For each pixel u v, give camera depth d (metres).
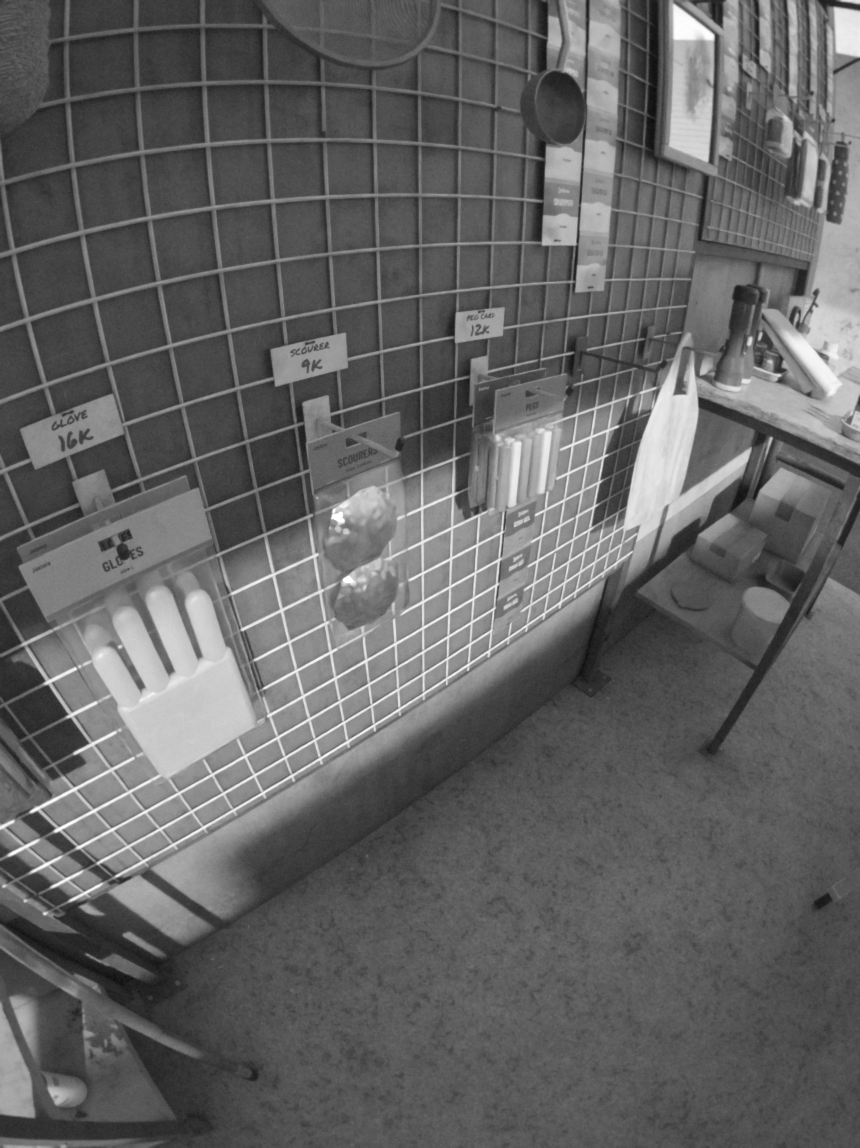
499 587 0.847
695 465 1.345
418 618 0.759
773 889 0.954
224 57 0.263
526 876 1.047
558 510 0.869
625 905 0.977
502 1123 0.637
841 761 1.199
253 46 0.268
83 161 0.249
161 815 0.605
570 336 0.673
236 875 0.869
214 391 0.413
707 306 0.986
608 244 0.619
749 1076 0.632
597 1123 0.618
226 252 0.357
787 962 0.812
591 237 0.589
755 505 1.425
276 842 0.899
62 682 0.436
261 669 0.605
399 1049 0.761
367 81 0.336
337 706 0.736
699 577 1.351
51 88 0.205
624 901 0.984
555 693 1.440
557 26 0.381
